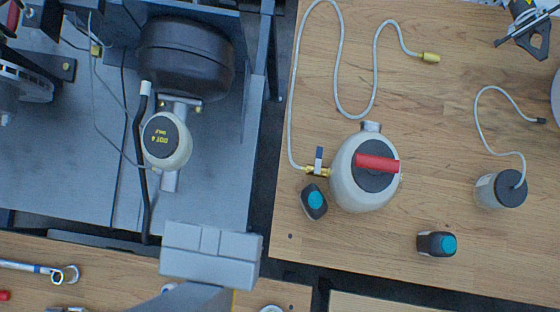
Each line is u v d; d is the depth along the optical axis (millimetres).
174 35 1040
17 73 1090
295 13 2287
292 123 1322
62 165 1363
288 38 2275
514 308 2150
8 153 1367
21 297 1327
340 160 1084
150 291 1328
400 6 1353
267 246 2181
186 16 1067
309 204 1139
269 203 2199
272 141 2227
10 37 1285
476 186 1275
